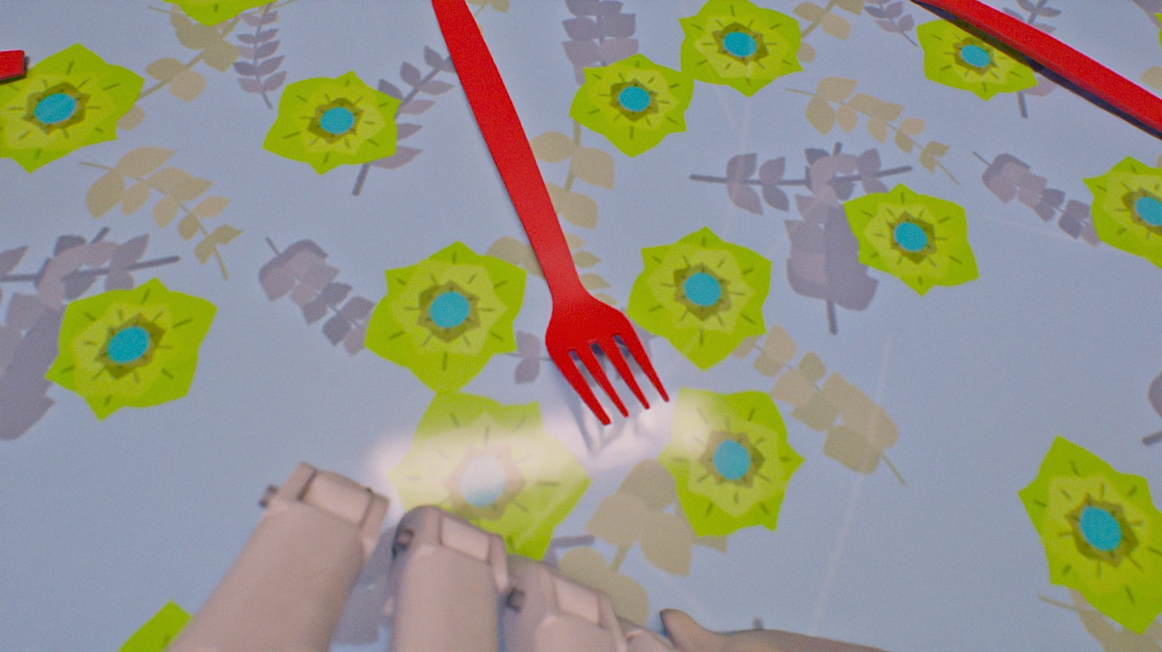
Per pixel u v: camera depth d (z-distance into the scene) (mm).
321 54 212
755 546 154
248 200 187
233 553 147
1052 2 244
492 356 171
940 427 169
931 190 202
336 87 207
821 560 153
